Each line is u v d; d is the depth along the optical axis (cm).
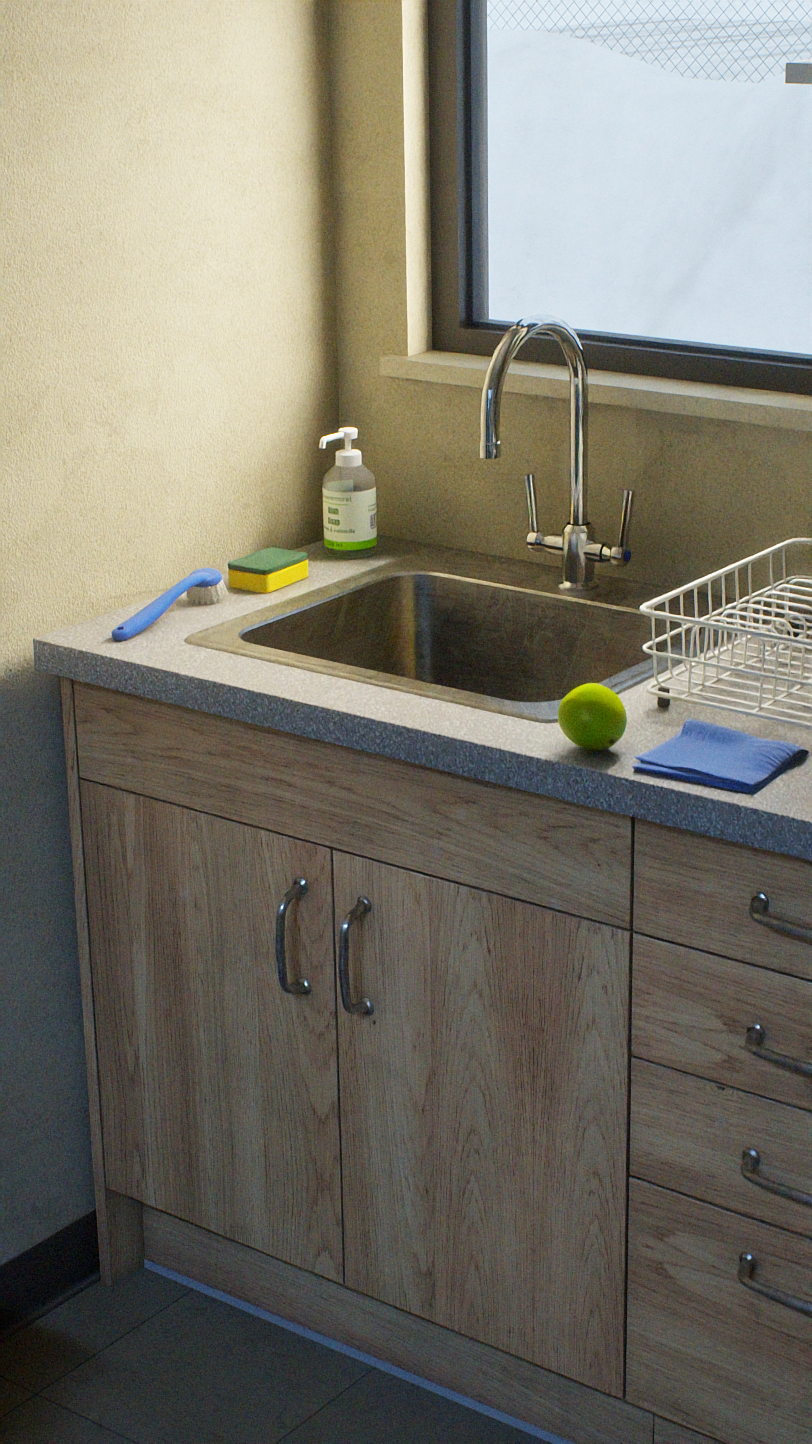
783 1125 244.7
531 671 305.6
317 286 321.3
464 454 318.9
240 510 317.2
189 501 308.8
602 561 300.6
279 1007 285.1
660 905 246.5
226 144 301.9
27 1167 307.7
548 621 302.4
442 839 262.2
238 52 300.5
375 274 319.7
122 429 296.4
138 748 287.7
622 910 249.7
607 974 253.3
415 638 314.4
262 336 314.2
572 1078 260.2
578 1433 283.4
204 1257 316.3
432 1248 280.5
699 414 292.7
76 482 291.7
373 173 315.4
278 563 306.0
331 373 327.1
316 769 270.9
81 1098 313.7
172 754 284.5
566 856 252.3
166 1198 307.5
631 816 240.7
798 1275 248.8
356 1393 296.4
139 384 297.3
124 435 296.9
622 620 295.6
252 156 306.2
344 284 323.4
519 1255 272.3
